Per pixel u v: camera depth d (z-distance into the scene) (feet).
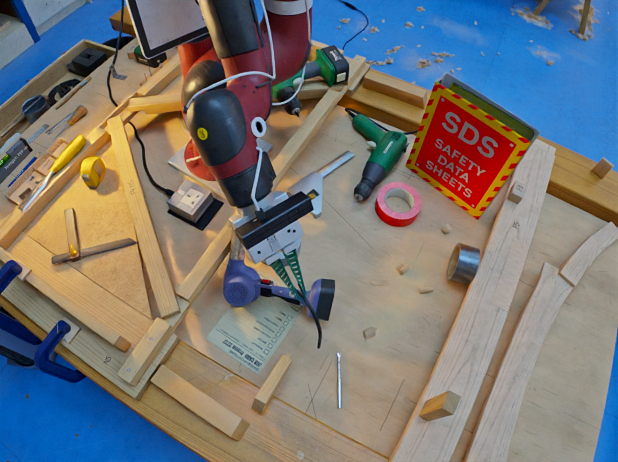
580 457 2.457
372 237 3.370
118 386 2.470
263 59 2.194
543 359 2.840
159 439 4.272
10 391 4.435
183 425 2.446
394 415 2.650
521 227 3.164
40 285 2.570
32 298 2.757
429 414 2.276
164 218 3.432
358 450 2.391
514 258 3.013
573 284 2.963
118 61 4.575
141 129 3.977
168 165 3.735
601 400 2.661
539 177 3.445
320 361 2.839
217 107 1.852
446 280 3.177
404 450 2.321
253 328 2.952
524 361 2.683
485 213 3.518
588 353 2.854
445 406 2.050
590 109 7.313
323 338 2.926
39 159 3.675
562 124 7.027
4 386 4.460
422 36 8.285
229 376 2.618
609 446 4.182
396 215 3.336
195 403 2.400
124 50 4.691
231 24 2.017
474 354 2.632
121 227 3.087
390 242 3.349
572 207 3.578
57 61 4.700
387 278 3.180
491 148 2.889
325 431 2.450
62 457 4.093
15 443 4.122
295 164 3.759
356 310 3.041
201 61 2.630
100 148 3.496
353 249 3.309
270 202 2.139
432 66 7.734
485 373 2.565
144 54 2.421
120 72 4.462
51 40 8.212
